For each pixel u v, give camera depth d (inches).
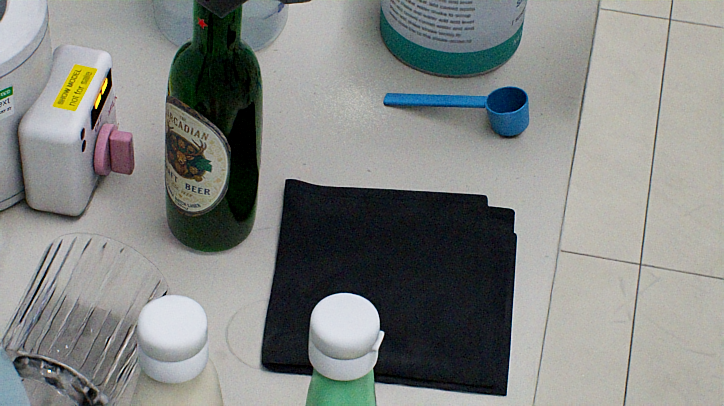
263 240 45.01
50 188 44.23
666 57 104.40
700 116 101.09
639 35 105.62
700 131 100.25
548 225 45.84
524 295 44.18
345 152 47.30
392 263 44.45
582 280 92.22
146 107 48.11
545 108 48.83
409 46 49.16
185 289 43.79
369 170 46.88
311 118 48.12
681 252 93.90
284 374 42.14
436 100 48.13
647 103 101.62
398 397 41.84
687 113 101.21
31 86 43.19
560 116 48.64
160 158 46.82
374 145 47.53
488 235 45.25
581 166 97.91
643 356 88.98
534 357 42.85
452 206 46.00
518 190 46.64
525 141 47.91
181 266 44.29
